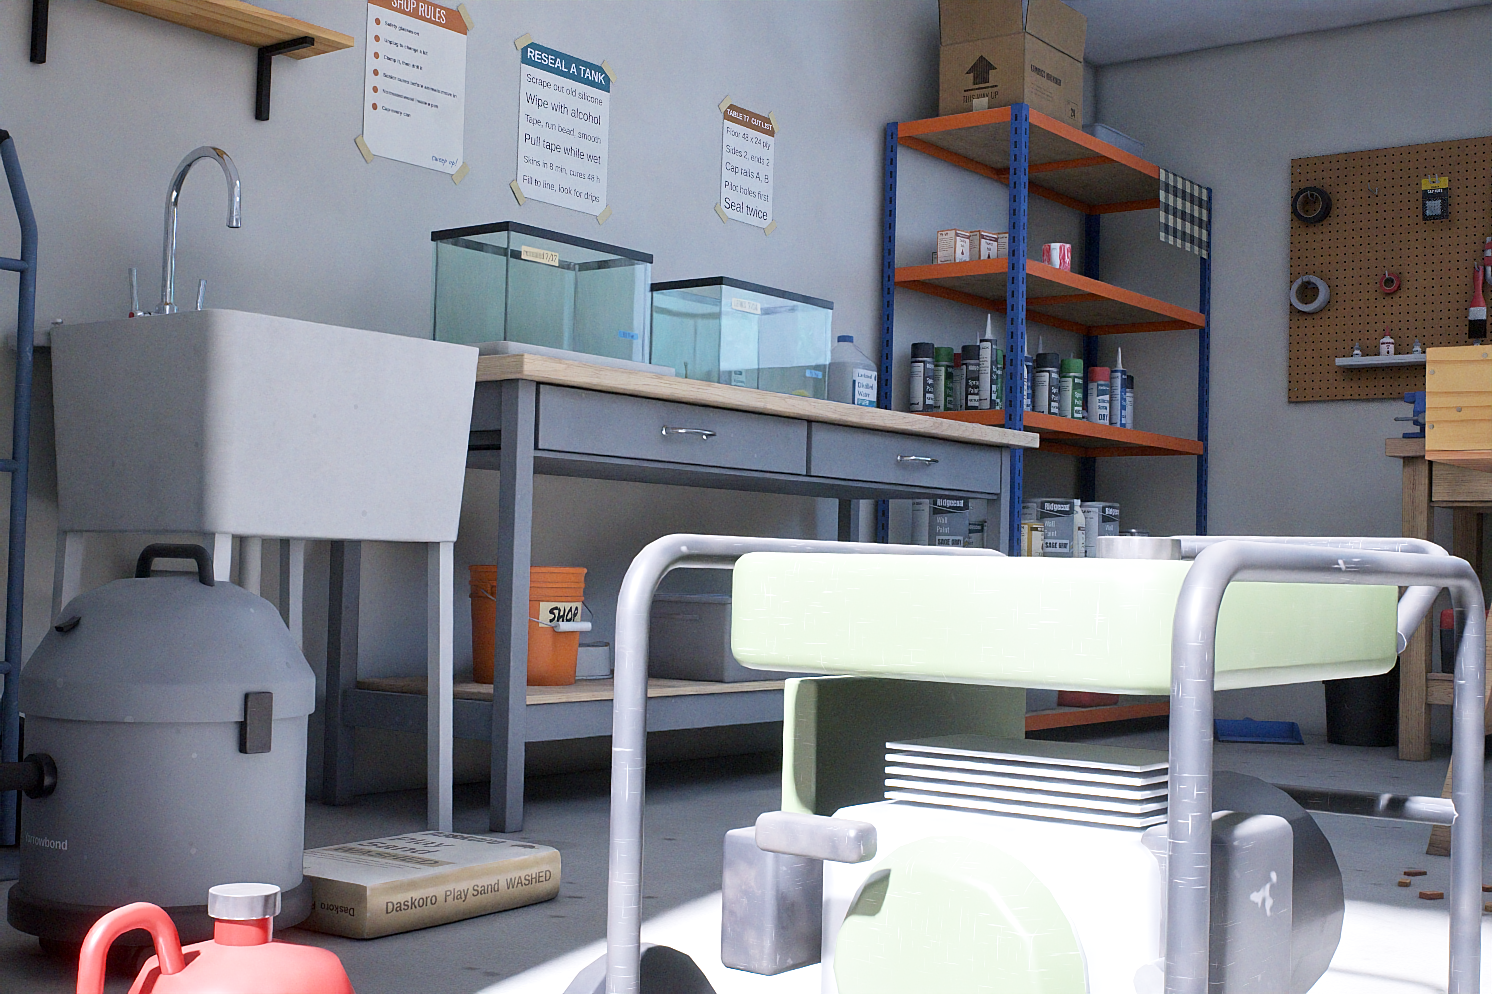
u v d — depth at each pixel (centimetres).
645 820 343.2
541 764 412.1
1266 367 591.7
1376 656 139.6
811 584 125.7
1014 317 494.6
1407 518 500.8
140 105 328.7
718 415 370.3
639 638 128.6
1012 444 457.1
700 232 458.3
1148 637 110.8
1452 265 553.8
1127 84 627.1
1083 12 573.5
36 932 201.4
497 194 401.2
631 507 437.1
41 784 201.5
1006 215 583.3
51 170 314.5
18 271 284.2
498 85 401.4
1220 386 601.3
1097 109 633.8
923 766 130.6
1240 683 119.2
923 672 120.1
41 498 313.0
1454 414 323.9
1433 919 260.3
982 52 512.8
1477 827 146.1
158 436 279.0
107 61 323.2
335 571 353.8
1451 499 494.7
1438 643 553.7
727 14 467.2
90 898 200.2
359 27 369.7
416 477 302.1
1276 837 117.8
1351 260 573.3
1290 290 585.3
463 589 392.9
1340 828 355.6
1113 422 578.4
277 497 279.6
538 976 210.8
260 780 207.9
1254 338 594.7
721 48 465.2
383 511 296.8
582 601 370.1
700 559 134.3
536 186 410.7
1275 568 110.4
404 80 379.2
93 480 290.2
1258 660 120.4
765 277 480.1
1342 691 540.7
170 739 201.4
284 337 278.9
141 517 282.1
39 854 203.7
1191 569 104.6
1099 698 538.5
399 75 378.1
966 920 114.3
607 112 429.9
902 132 520.2
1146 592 110.9
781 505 485.6
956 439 444.9
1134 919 112.6
